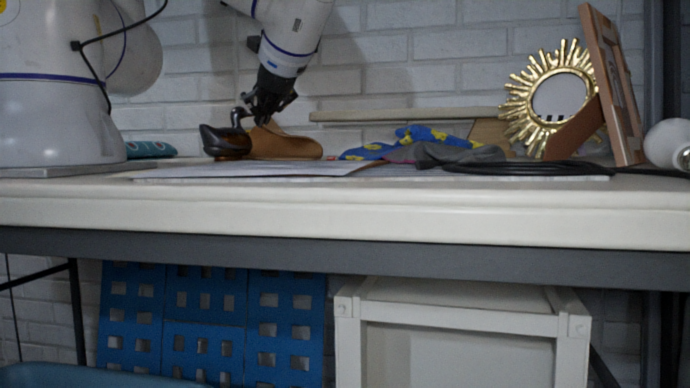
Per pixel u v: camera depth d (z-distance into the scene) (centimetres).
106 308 131.1
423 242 36.9
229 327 121.7
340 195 35.4
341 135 114.3
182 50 121.7
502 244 33.2
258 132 109.7
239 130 95.7
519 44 102.1
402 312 55.6
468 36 104.4
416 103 109.0
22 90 53.7
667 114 87.7
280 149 107.0
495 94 105.1
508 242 33.0
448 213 33.6
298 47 77.7
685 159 45.8
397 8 107.4
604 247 31.6
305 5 71.4
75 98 57.2
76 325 129.7
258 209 37.2
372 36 109.6
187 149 125.0
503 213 32.7
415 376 74.4
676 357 84.1
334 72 112.8
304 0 70.7
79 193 41.2
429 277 37.2
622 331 104.4
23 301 146.1
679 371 40.9
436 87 107.5
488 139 97.0
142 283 128.9
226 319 122.1
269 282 120.0
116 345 139.2
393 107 110.4
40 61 54.2
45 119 54.5
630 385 105.5
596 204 31.2
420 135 73.5
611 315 104.6
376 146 83.0
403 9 107.1
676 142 47.9
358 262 38.5
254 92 88.6
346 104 113.0
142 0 77.4
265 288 120.2
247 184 39.6
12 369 102.2
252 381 119.0
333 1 73.6
